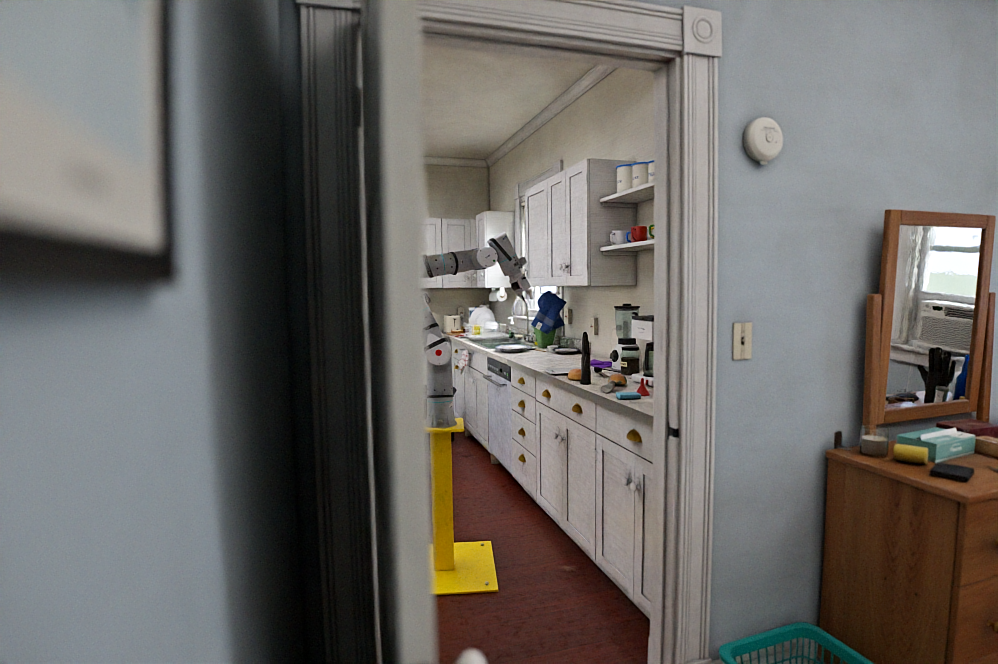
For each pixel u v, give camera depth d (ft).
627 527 7.539
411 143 1.676
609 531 8.110
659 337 5.638
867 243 6.083
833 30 5.768
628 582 7.551
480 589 8.315
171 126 1.064
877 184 6.076
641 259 10.661
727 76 5.411
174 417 1.224
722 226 5.500
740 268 5.596
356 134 4.431
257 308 2.648
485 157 20.029
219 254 1.788
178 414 1.257
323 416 4.438
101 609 0.795
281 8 4.205
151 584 1.017
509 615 7.704
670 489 5.591
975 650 4.829
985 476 5.021
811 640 6.174
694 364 5.446
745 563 5.867
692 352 5.419
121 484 0.902
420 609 1.779
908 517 5.145
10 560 0.577
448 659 6.774
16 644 0.575
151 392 1.076
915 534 5.078
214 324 1.679
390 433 1.793
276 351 3.438
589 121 12.554
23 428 0.618
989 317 6.480
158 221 1.030
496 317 20.324
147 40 0.964
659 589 5.766
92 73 0.736
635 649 6.904
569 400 9.301
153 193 1.002
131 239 0.887
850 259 6.023
